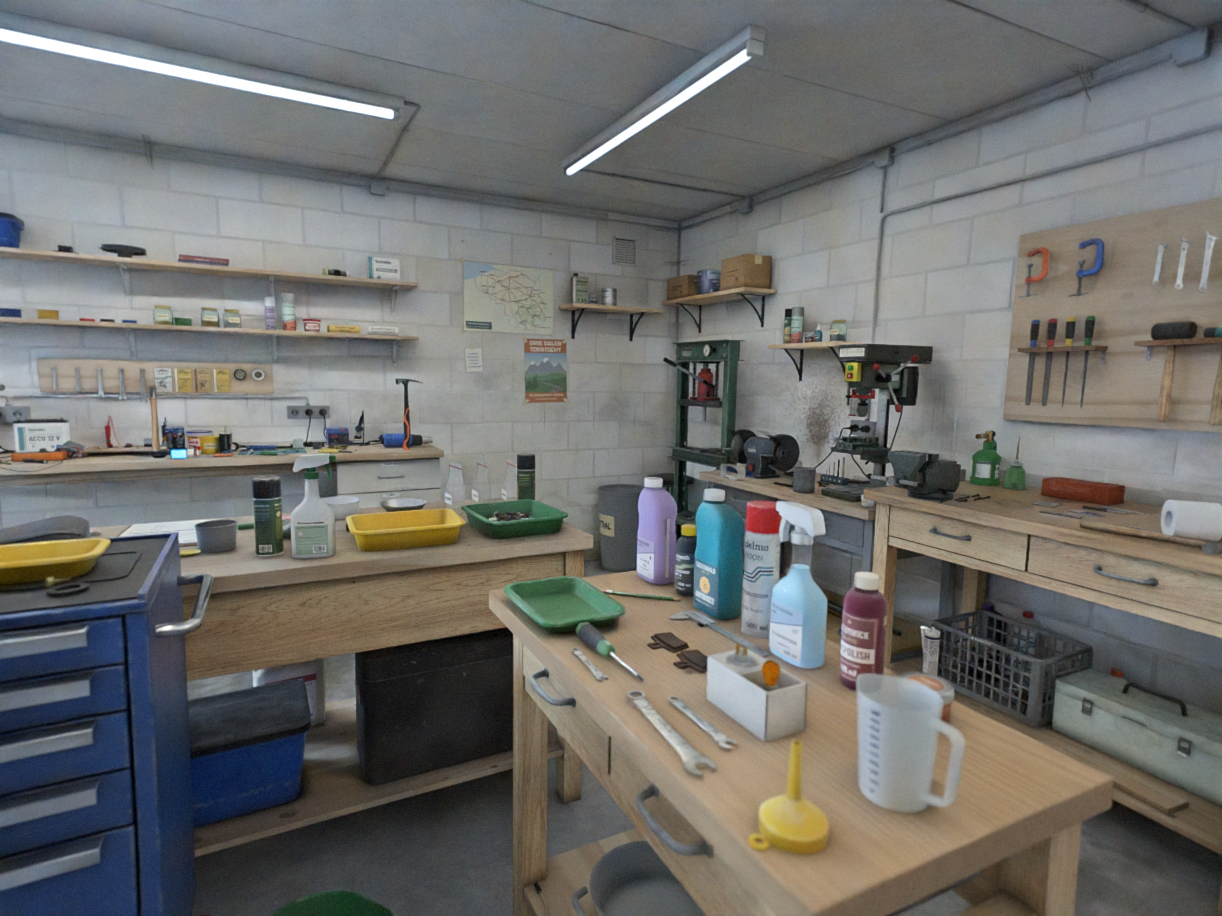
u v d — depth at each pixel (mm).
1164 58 2234
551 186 3960
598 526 4771
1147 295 2274
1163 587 1761
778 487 3158
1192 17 2108
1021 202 2668
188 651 1560
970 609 2832
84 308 3323
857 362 2844
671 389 4921
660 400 4889
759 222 4038
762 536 1200
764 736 873
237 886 1734
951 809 748
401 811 2022
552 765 2264
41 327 3258
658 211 4512
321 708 2170
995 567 2159
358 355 3911
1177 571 1734
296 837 1911
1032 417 2617
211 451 3251
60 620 1018
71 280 3288
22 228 3125
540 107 2805
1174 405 2220
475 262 4155
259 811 1747
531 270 4326
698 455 4112
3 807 995
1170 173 2246
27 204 3189
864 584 1008
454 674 1916
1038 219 2612
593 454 4689
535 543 1894
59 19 2223
